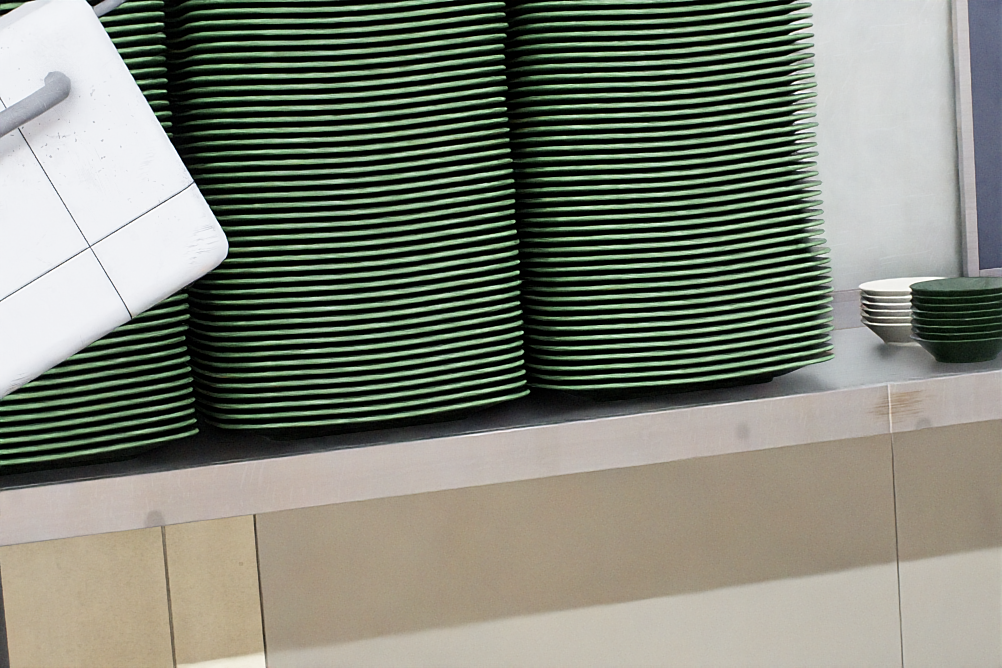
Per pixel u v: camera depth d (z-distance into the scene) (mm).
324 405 1896
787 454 2324
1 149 1424
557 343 2069
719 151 1974
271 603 2185
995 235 2376
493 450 1894
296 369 1873
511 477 1901
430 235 1892
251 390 1882
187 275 1467
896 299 2174
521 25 1979
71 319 1446
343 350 1878
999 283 2105
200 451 1893
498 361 1975
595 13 1916
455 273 1901
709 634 2318
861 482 2351
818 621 2352
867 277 2355
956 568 2392
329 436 1922
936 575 2386
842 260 2345
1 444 1820
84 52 1433
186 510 1825
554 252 1940
